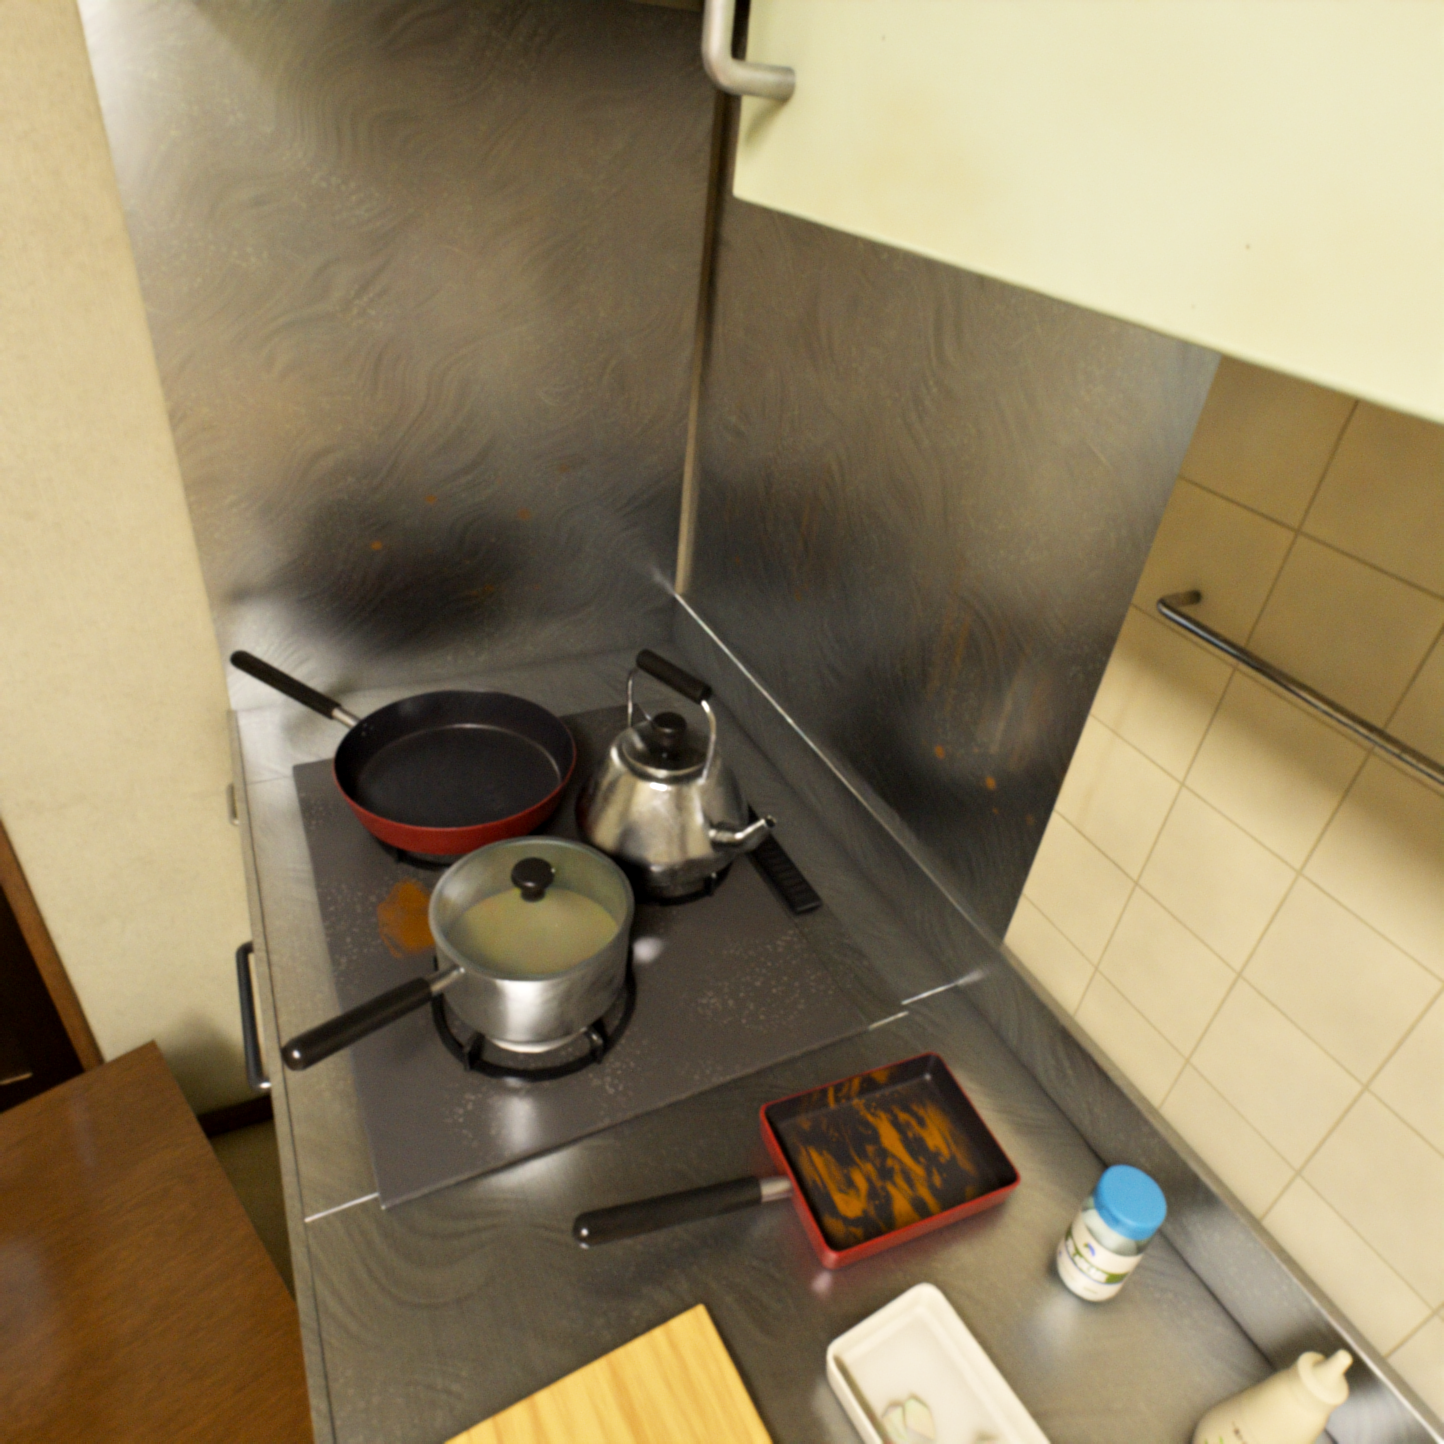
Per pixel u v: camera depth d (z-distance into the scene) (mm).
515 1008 779
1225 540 629
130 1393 943
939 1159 803
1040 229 266
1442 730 529
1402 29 179
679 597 1435
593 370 1198
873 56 314
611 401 1231
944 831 965
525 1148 770
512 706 1160
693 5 1011
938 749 949
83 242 904
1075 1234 708
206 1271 1044
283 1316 1015
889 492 947
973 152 283
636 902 1008
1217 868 680
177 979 1420
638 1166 775
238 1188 1555
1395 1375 619
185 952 1401
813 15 339
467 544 1250
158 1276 1034
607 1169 771
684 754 975
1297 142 200
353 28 904
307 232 979
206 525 1091
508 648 1364
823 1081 861
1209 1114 724
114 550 1064
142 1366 963
